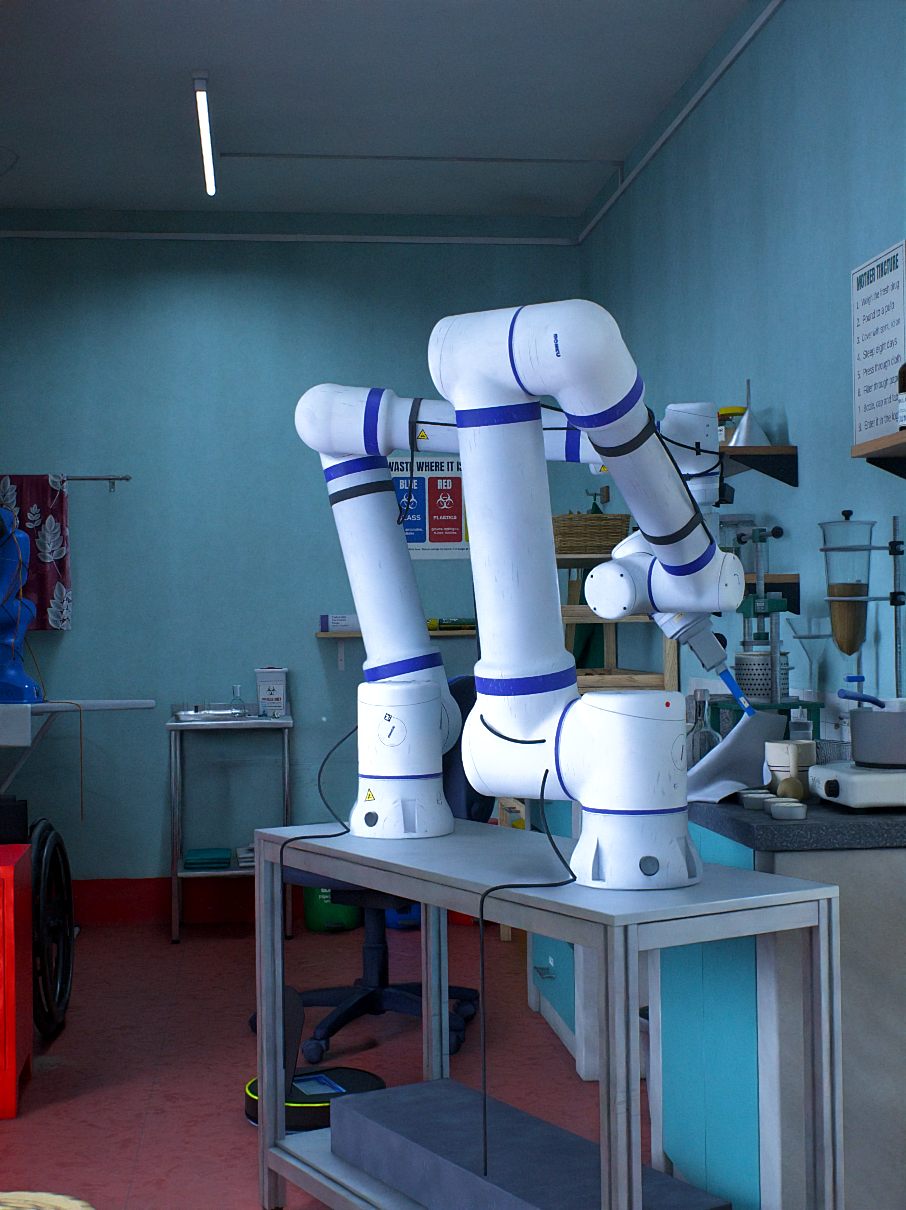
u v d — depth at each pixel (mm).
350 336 6439
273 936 3151
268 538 6390
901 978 2552
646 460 2517
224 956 5682
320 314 6426
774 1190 2545
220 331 6378
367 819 3008
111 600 6314
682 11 4372
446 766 4368
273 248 6407
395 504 3258
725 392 4563
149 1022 4738
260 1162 3154
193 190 6074
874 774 2628
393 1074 4147
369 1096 3075
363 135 5428
